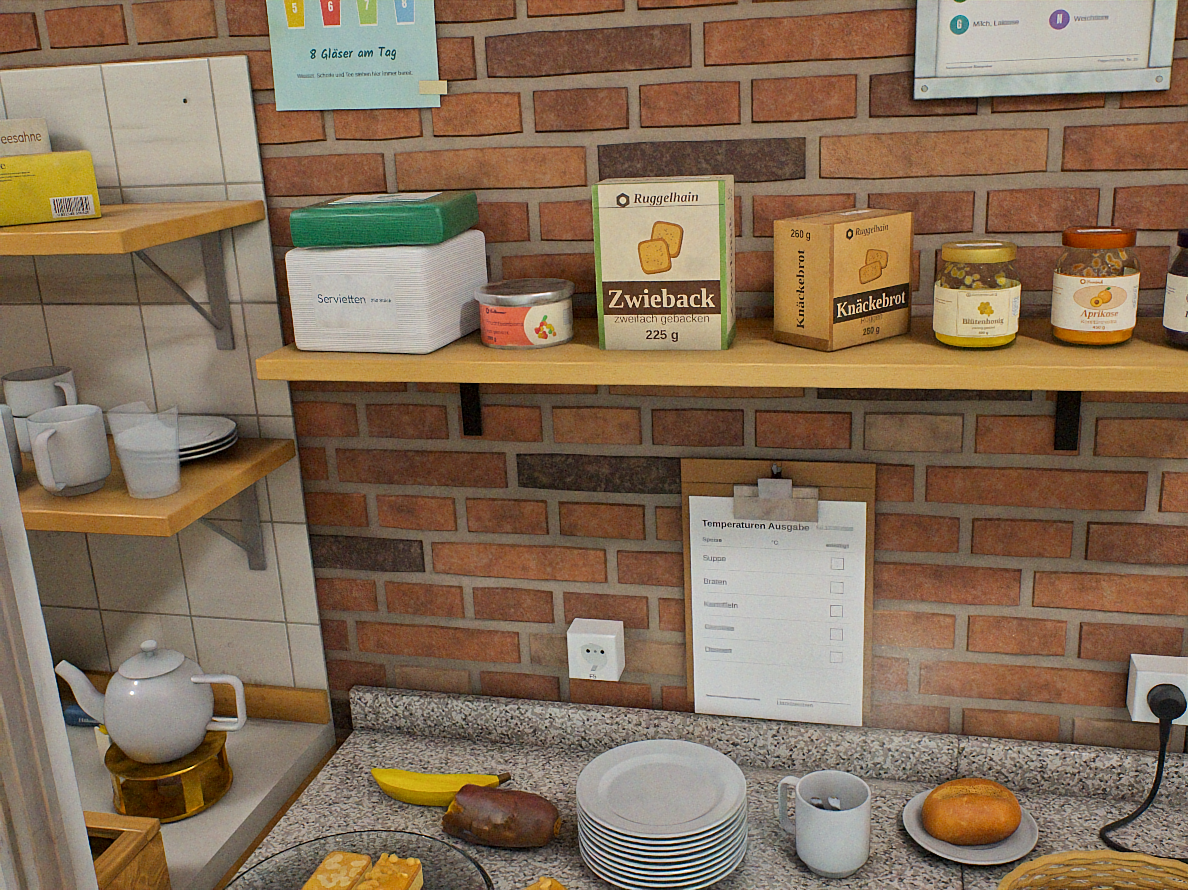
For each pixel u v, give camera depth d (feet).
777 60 4.224
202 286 5.037
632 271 3.988
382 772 4.942
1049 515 4.482
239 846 4.799
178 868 4.549
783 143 4.305
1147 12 3.876
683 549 4.844
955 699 4.797
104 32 4.824
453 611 5.236
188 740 4.840
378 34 4.538
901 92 4.153
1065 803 4.658
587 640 4.951
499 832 4.491
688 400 4.695
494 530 5.070
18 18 4.894
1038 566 4.550
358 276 4.140
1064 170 4.105
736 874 4.348
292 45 4.636
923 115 4.164
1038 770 4.703
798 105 4.250
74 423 4.444
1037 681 4.679
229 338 5.058
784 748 4.951
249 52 4.693
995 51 4.020
